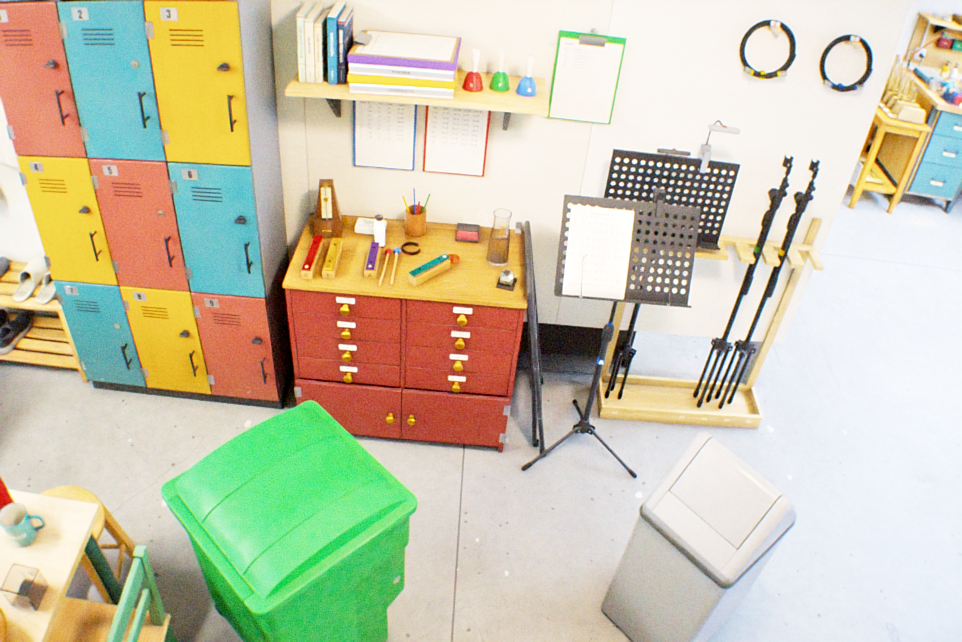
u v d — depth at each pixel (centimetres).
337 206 275.4
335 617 197.7
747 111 255.6
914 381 361.5
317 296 259.5
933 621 254.0
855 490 303.9
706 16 234.7
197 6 204.3
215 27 208.5
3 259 304.3
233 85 220.5
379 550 195.7
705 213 266.9
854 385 356.0
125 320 284.3
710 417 325.1
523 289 263.2
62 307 281.4
